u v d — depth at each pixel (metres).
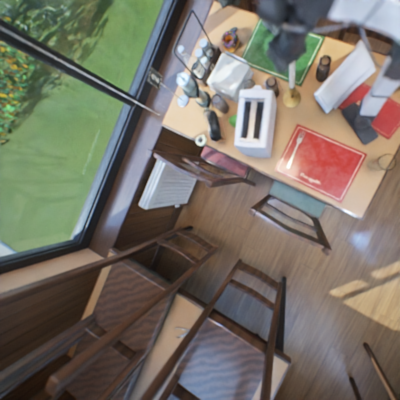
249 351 0.708
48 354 0.718
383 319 1.354
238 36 0.806
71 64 0.697
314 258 1.447
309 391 1.438
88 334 0.841
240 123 0.608
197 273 1.620
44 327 0.908
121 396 0.805
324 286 1.430
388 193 1.361
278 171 0.761
